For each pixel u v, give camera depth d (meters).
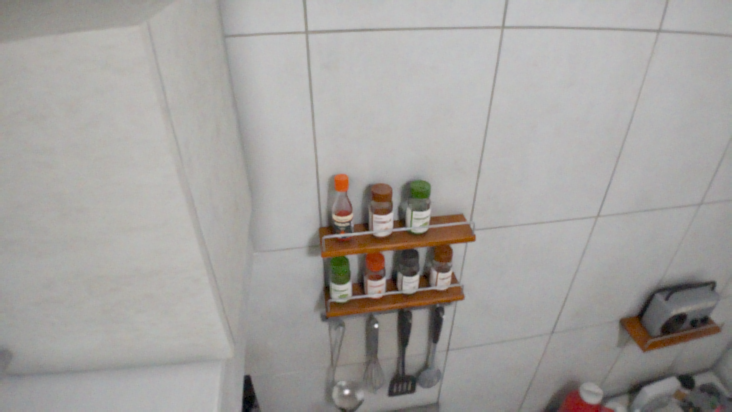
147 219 0.351
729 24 0.698
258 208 0.756
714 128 0.831
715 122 0.822
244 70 0.618
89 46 0.268
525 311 1.062
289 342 0.977
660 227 0.975
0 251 0.343
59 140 0.300
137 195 0.337
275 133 0.682
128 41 0.272
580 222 0.915
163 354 0.449
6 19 0.335
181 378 0.447
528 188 0.835
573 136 0.782
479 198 0.828
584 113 0.758
